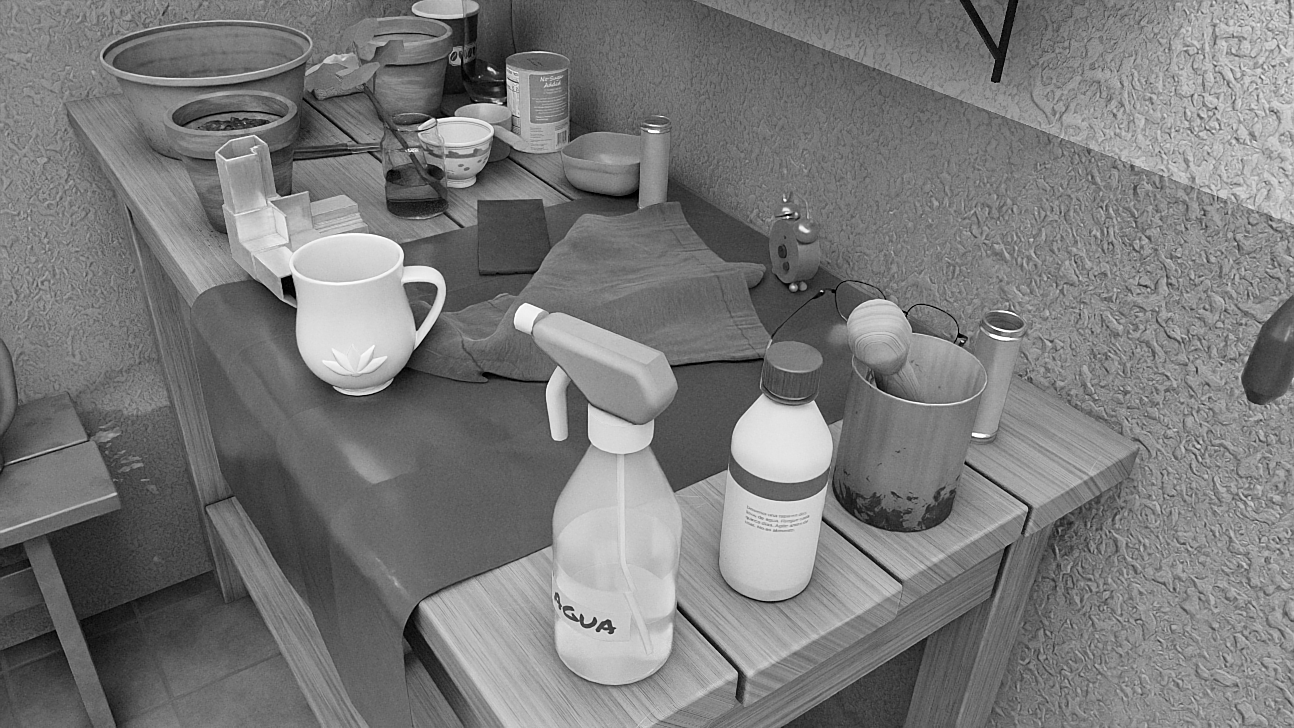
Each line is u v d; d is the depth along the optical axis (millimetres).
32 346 1488
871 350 634
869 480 705
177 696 1619
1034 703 1009
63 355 1520
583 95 1355
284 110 1057
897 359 640
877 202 985
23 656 1672
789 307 972
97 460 1403
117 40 1225
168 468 1705
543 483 744
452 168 1142
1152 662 881
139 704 1604
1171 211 752
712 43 1114
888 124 946
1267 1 660
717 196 1185
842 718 1286
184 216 1086
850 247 1033
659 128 1069
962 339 949
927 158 921
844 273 1051
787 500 608
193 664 1672
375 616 688
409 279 791
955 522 729
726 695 613
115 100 1365
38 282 1452
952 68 871
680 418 816
